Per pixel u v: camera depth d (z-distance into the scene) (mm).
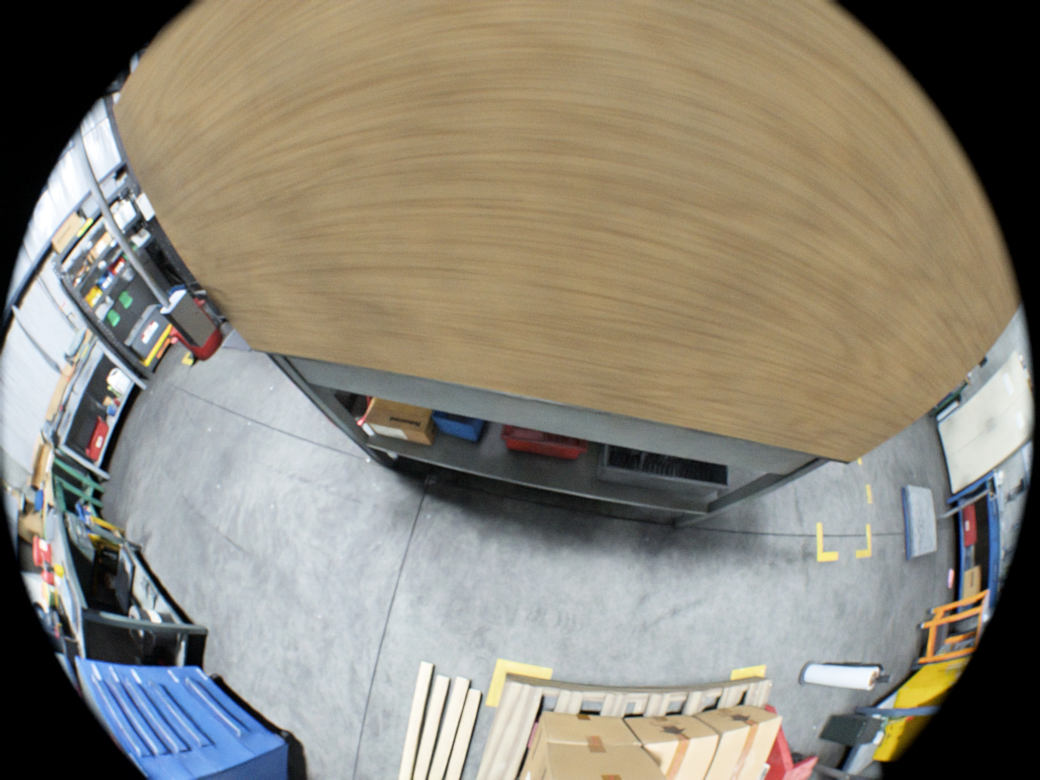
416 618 1056
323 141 183
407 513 1279
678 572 1121
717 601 1034
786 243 178
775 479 638
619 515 1263
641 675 909
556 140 175
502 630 1040
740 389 357
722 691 737
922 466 1148
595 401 472
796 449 437
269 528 1206
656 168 174
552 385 462
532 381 465
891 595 750
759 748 399
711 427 453
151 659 440
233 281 375
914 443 1276
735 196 167
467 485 1343
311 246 303
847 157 83
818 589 955
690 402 413
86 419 1094
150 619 535
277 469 1365
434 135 183
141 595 694
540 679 916
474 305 353
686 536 1196
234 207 241
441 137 184
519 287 316
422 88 145
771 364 301
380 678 908
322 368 654
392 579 1134
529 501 1307
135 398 1662
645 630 1009
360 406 1537
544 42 107
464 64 127
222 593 992
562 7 79
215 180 198
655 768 379
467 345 423
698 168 161
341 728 745
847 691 528
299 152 190
